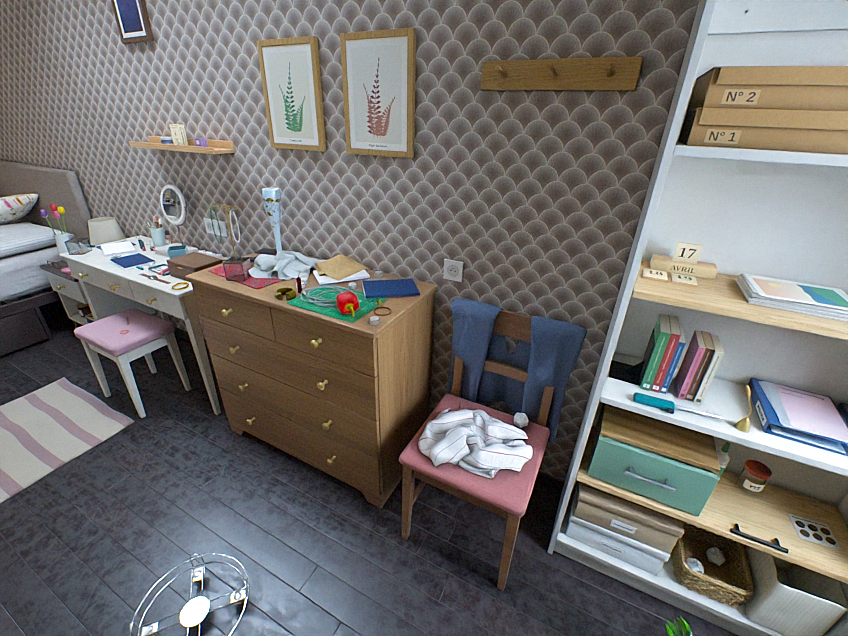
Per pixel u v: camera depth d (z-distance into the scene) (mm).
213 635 1224
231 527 1551
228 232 2120
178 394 2271
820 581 1181
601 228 1236
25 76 2472
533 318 1372
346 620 1274
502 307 1514
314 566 1425
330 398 1490
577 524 1400
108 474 1758
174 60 1809
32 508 1594
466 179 1380
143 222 2486
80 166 2584
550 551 1481
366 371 1330
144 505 1625
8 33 2373
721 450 1252
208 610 1247
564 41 1089
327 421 1562
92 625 1235
